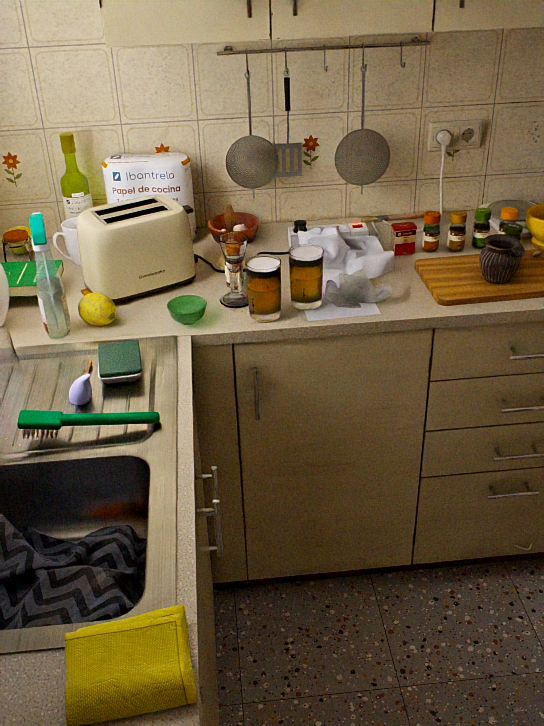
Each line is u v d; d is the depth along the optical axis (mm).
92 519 1459
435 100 2122
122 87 2025
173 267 1890
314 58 2033
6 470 1392
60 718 975
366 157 2188
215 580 2175
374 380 1867
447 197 2276
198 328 1768
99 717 962
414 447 1990
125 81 2018
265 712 1962
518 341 1848
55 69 1986
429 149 2185
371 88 2089
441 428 1965
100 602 1231
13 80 1990
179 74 2022
